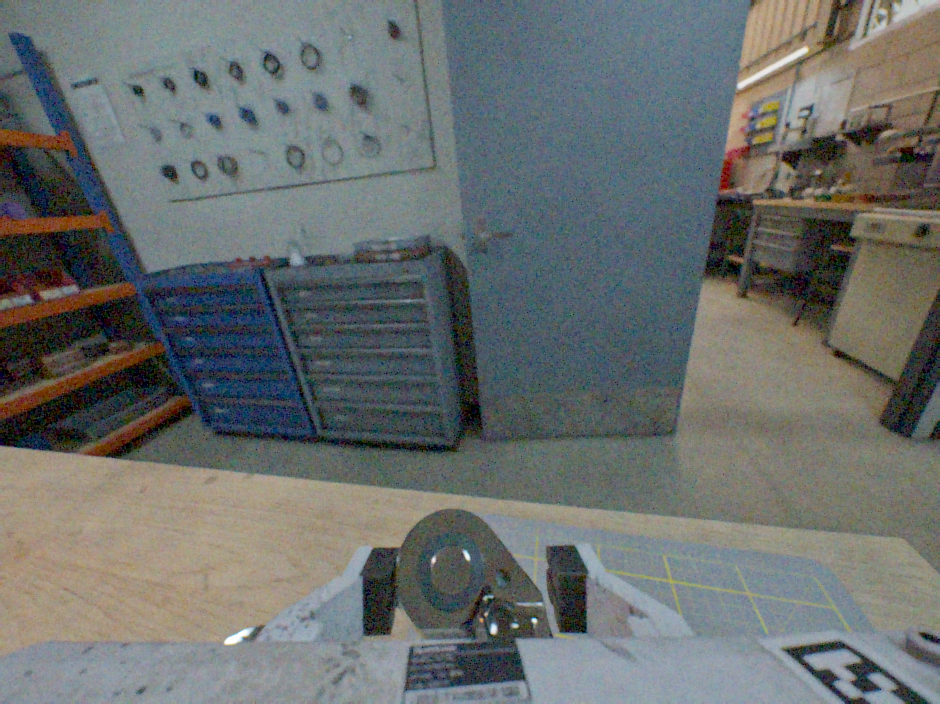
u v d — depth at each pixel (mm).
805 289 3121
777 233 2708
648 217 1231
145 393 2111
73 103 1603
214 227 1718
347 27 1249
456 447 1635
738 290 3274
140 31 1411
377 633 98
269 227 1655
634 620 79
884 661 59
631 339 1422
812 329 2484
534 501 1321
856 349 1937
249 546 309
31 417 1774
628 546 274
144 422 1891
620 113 1112
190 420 2112
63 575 298
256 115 1443
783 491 1256
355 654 63
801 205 2428
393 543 299
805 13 2855
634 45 1040
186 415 2173
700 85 1069
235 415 1822
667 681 57
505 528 300
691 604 232
